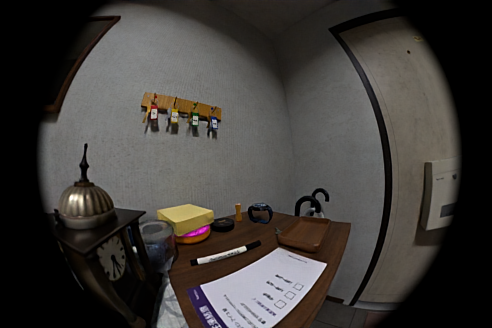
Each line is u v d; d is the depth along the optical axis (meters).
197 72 0.385
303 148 0.709
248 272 0.130
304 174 0.695
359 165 0.451
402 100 0.261
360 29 0.315
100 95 0.155
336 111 0.545
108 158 0.185
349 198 0.475
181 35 0.328
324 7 0.410
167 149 0.306
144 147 0.261
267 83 0.683
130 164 0.229
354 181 0.465
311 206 0.576
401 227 0.232
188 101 0.348
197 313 0.050
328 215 0.549
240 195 0.456
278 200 0.606
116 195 0.189
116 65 0.173
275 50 0.879
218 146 0.421
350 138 0.492
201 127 0.385
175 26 0.301
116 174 0.198
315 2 0.393
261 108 0.604
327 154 0.591
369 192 0.396
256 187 0.515
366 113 0.415
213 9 0.452
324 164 0.602
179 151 0.330
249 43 0.639
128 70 0.209
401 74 0.221
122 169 0.212
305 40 0.635
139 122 0.252
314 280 0.093
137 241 0.077
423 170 0.183
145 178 0.255
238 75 0.527
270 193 0.570
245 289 0.096
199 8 0.378
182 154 0.335
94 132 0.153
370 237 0.337
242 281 0.111
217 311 0.058
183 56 0.343
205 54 0.411
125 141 0.223
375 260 0.263
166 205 0.282
